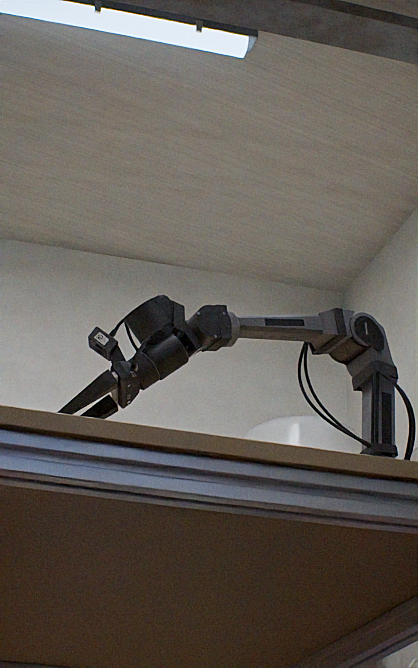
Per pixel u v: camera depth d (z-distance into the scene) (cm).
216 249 534.5
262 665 256.5
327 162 479.2
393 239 522.4
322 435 484.1
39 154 476.6
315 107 450.1
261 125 459.9
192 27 406.4
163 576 203.9
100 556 195.5
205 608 219.9
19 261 526.8
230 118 456.5
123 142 469.8
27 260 528.0
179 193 498.7
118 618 226.6
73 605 219.8
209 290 546.5
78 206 507.3
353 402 537.9
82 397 207.8
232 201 503.1
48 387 509.4
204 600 215.6
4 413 153.0
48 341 516.9
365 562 196.7
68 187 495.7
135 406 516.8
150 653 248.9
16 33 416.6
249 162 480.0
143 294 537.0
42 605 220.3
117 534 186.4
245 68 431.9
